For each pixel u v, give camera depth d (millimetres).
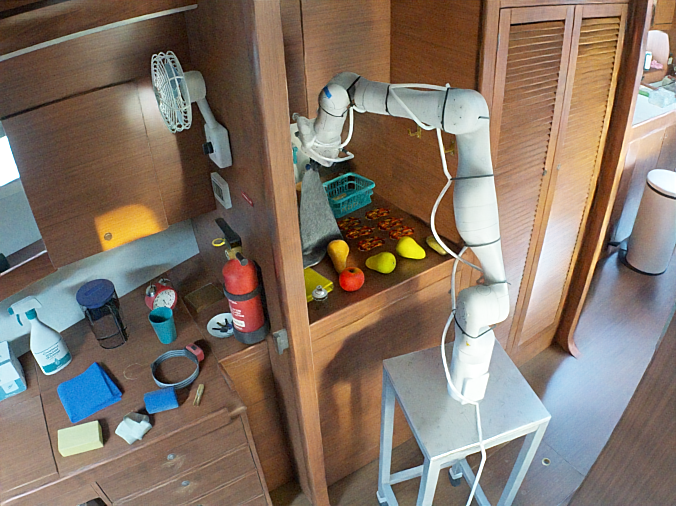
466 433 1162
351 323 1501
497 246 1053
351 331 1517
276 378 1566
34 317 1319
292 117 1536
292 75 1467
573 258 2159
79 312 1615
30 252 1396
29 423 1259
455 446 1134
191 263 1867
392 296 1517
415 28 1477
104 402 1320
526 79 1435
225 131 1140
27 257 1375
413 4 1442
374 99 1101
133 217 1314
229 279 1243
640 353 2392
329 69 1524
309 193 1532
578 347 2469
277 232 1059
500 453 2008
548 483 1864
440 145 1054
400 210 1887
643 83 3208
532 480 1885
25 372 1418
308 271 1588
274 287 1245
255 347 1480
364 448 1927
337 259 1590
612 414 2106
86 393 1336
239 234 1351
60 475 1129
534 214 1784
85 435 1203
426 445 1142
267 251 1194
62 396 1321
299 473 1831
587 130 1733
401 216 1853
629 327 2553
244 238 1323
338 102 1158
